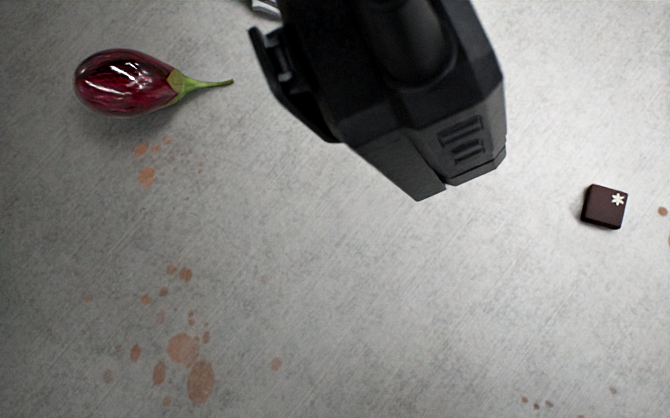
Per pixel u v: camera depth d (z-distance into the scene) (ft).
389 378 1.784
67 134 1.950
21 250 1.877
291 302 1.833
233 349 1.808
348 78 0.472
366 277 1.844
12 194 1.913
